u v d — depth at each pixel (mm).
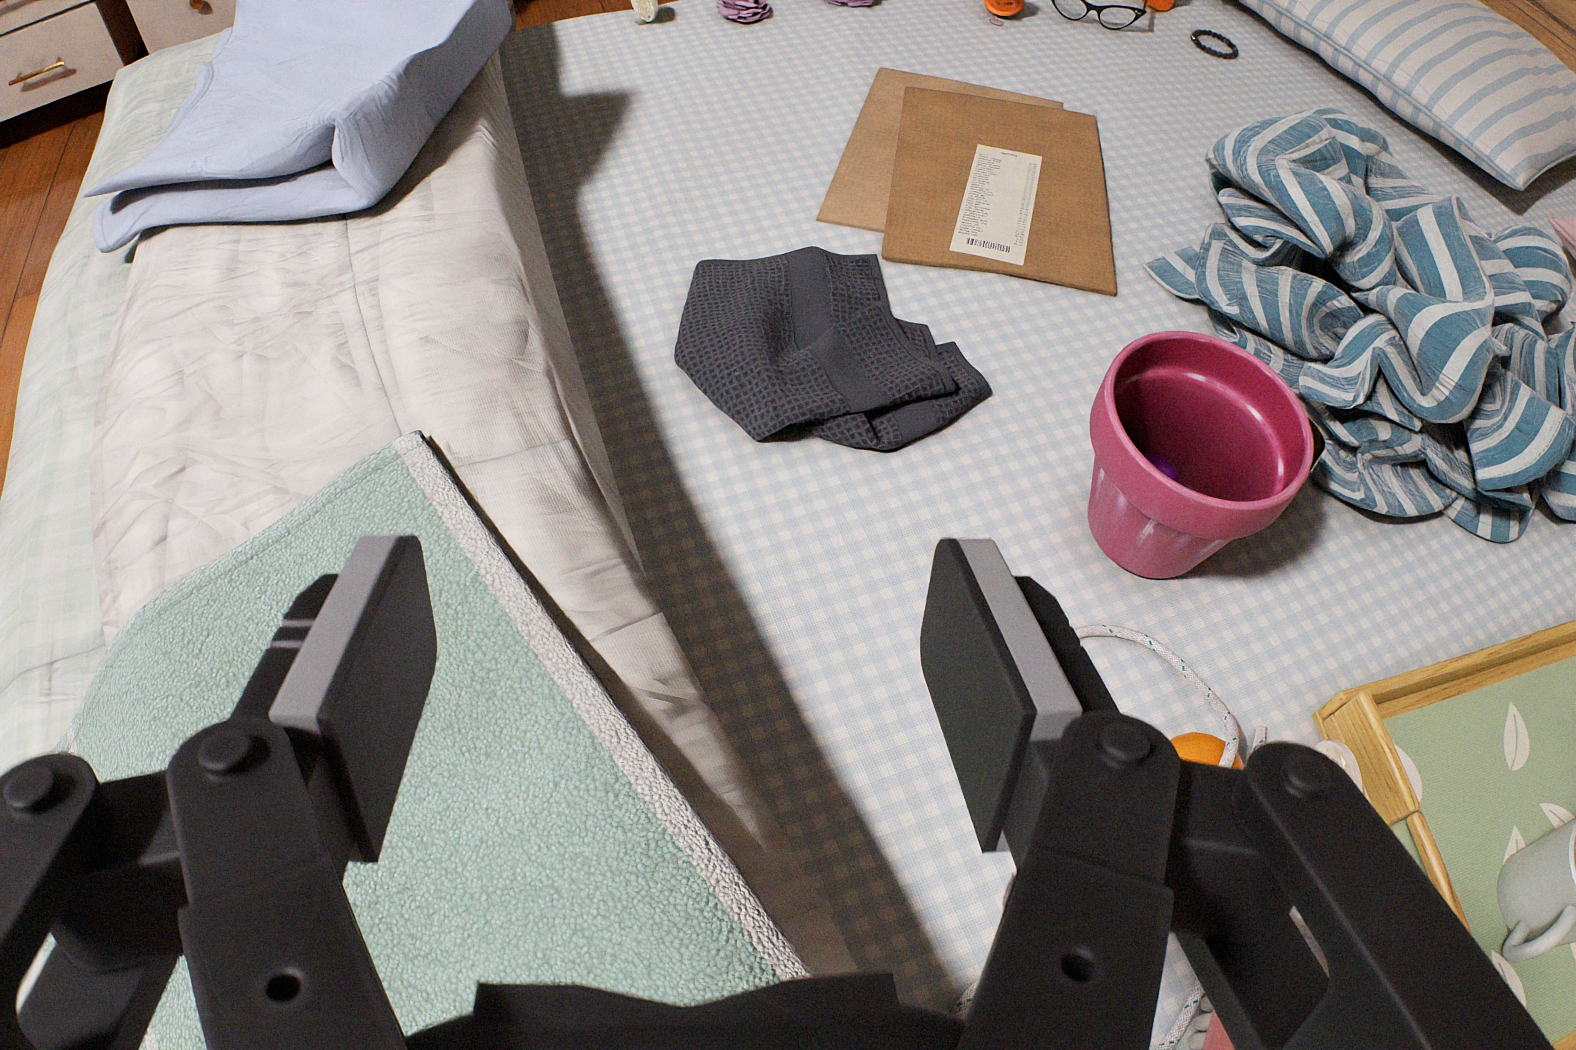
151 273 595
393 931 355
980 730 105
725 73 961
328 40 719
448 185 623
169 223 612
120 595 462
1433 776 539
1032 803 93
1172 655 586
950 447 679
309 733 83
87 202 745
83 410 586
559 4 2106
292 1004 51
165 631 419
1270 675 590
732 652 586
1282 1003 83
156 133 795
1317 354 717
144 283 592
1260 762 86
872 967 480
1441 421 623
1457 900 447
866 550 631
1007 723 97
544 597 450
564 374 585
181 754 74
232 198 602
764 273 756
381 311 546
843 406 658
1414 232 639
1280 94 1022
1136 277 802
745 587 612
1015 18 1074
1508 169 872
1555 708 567
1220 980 86
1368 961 66
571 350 634
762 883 392
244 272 578
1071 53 1031
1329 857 75
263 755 75
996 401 708
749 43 1002
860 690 576
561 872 361
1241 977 85
